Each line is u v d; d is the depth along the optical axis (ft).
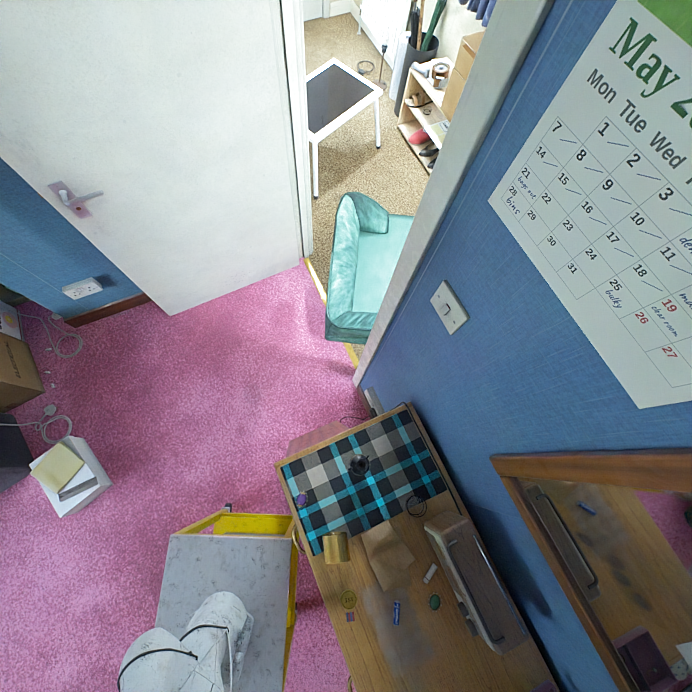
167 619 3.320
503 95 1.240
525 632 2.462
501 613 2.494
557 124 1.105
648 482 1.239
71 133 3.294
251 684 3.166
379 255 7.032
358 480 3.242
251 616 3.331
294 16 3.380
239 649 3.226
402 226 7.287
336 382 6.424
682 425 1.121
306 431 6.124
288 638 4.281
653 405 1.163
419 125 8.444
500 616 2.488
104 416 6.151
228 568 3.468
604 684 2.205
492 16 1.139
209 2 2.896
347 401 6.309
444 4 6.841
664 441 1.200
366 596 2.942
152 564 5.407
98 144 3.483
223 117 3.799
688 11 0.749
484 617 2.486
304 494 3.168
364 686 2.741
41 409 6.177
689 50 0.770
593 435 1.493
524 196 1.326
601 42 0.915
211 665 2.476
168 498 5.724
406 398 3.839
